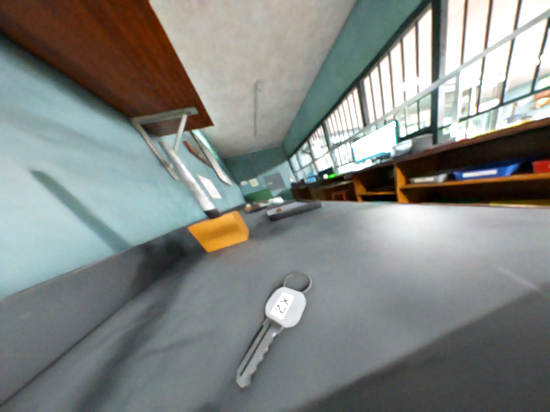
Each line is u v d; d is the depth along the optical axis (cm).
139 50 21.8
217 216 24.0
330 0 89.3
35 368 8.1
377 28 91.3
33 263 10.7
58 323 9.5
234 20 86.0
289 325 6.7
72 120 19.9
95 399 6.0
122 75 24.6
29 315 8.7
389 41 90.4
